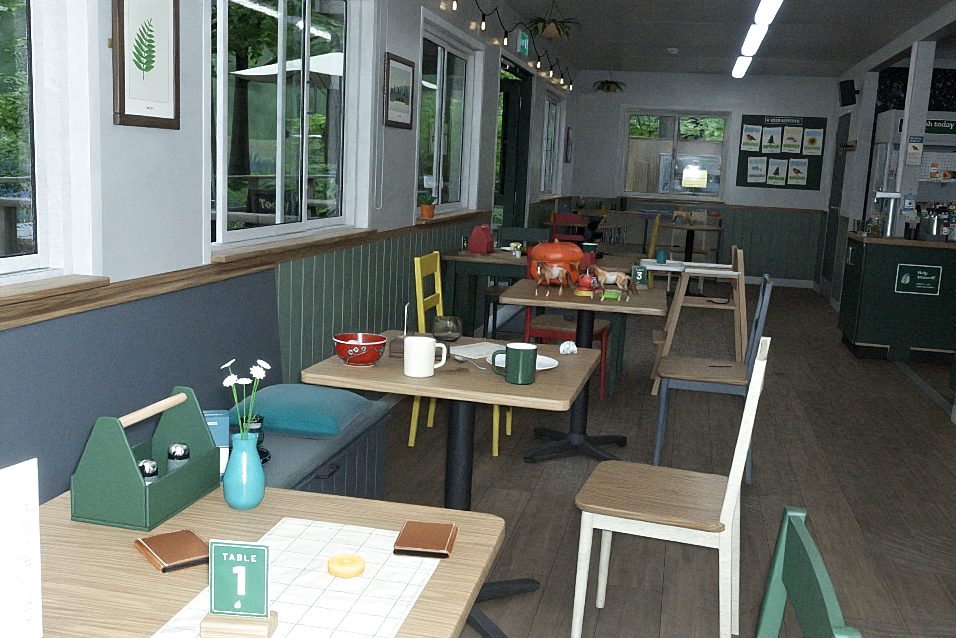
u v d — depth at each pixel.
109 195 2.439
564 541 3.354
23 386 2.097
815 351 7.298
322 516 1.472
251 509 1.486
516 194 8.726
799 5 6.584
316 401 2.892
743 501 3.858
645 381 5.964
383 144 4.554
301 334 3.755
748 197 11.492
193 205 2.857
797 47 8.704
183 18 2.714
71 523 1.397
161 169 2.668
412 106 4.897
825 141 11.208
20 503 1.022
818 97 11.150
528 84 8.537
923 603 3.002
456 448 2.695
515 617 2.774
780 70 10.647
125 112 2.452
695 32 8.093
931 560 3.349
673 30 8.042
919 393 6.014
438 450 4.333
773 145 11.334
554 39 8.994
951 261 6.857
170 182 2.720
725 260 11.661
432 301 4.475
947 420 5.359
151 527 1.383
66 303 2.295
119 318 2.450
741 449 2.307
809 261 11.452
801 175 11.319
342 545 1.365
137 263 2.590
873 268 6.978
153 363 2.602
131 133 2.511
